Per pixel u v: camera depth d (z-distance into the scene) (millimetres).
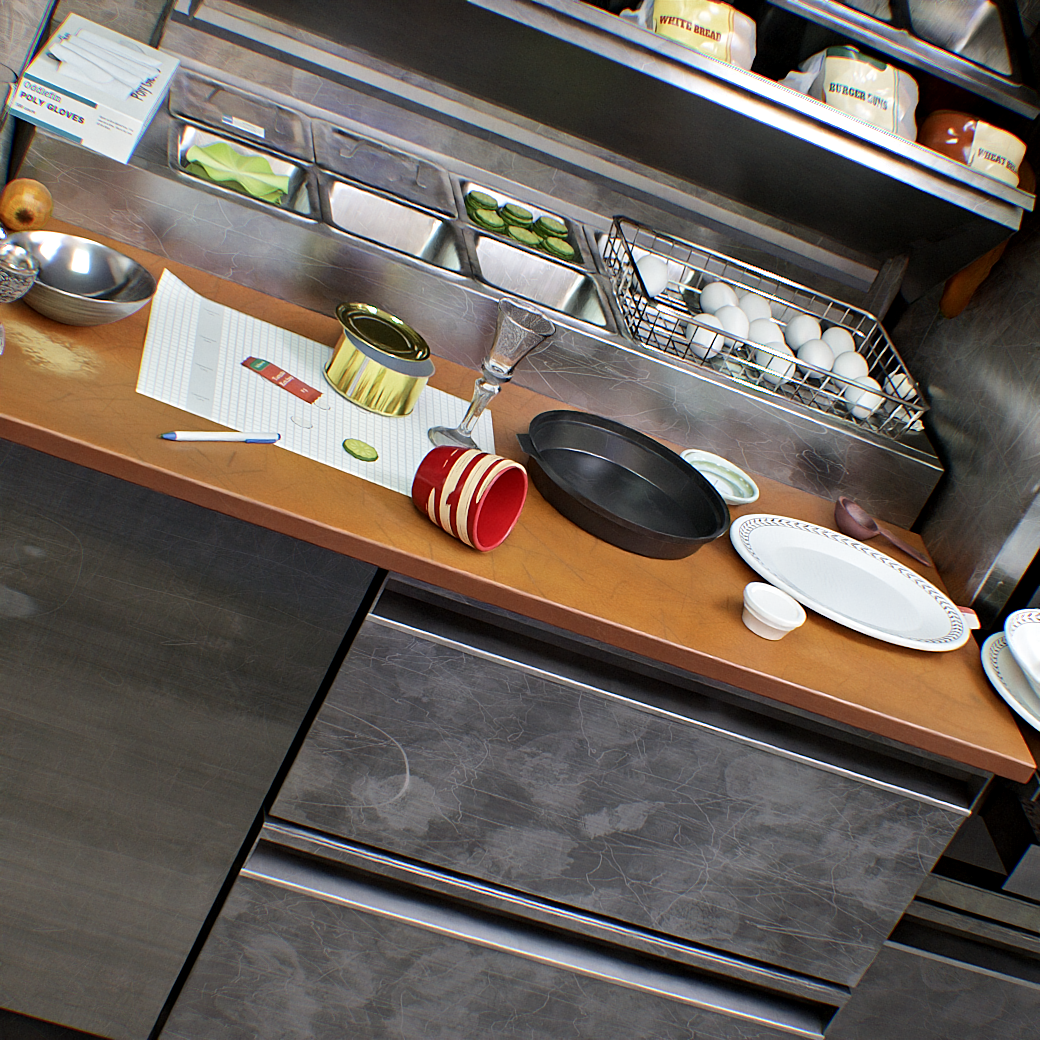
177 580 2425
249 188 2767
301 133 2968
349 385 2621
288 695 2505
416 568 2416
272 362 2627
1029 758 2635
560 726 2563
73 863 2573
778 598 2617
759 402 2912
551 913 2679
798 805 2650
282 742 2531
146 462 2328
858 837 2681
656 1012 2767
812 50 2935
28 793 2525
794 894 2708
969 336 3059
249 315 2701
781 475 2964
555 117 3035
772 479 2965
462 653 2506
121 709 2490
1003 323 2988
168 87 2857
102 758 2515
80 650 2450
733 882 2690
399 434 2615
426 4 2782
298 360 2659
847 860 2694
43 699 2473
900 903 2734
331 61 3011
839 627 2699
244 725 2516
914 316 3218
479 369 2848
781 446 2945
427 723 2541
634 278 3003
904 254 3190
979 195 2886
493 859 2635
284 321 2728
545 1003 2741
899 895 2728
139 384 2452
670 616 2541
